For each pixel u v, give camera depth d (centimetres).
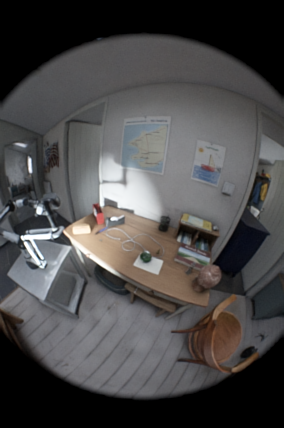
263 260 81.1
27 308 43.2
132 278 50.9
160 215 97.6
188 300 40.9
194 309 86.5
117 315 78.8
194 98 42.3
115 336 58.2
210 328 27.5
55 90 35.8
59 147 126.1
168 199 88.0
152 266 58.8
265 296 52.6
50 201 30.0
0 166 71.5
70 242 153.8
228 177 59.3
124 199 108.2
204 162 63.1
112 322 71.0
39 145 147.8
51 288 43.7
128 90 54.8
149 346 52.0
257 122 27.8
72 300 70.5
